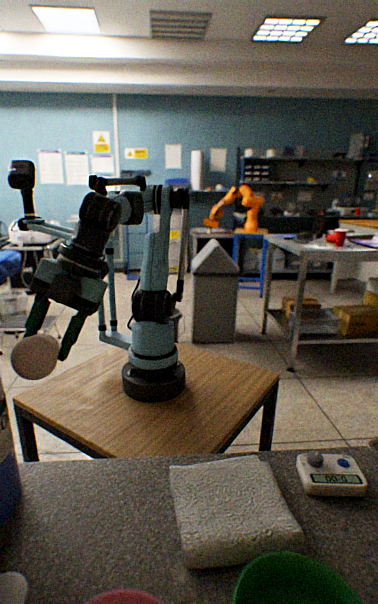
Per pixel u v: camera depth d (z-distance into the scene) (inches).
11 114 185.69
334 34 154.33
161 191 31.66
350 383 97.84
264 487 19.57
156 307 31.40
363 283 197.43
